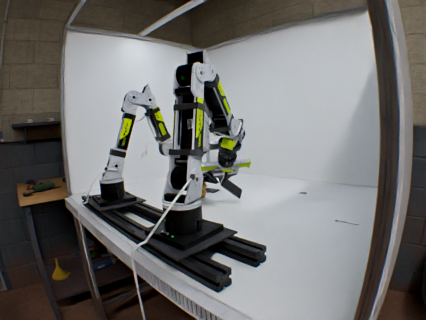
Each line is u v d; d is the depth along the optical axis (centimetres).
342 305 34.3
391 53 18.9
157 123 94.3
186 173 57.8
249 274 48.1
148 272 52.2
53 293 130.8
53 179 170.5
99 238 74.8
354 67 107.0
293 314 34.4
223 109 73.6
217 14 235.9
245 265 51.8
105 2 193.3
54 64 170.6
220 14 232.4
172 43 156.3
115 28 204.3
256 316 35.0
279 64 137.1
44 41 161.7
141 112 146.4
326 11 157.6
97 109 126.7
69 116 115.9
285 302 37.8
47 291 122.0
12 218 152.2
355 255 49.9
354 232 62.1
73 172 119.0
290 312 35.0
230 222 78.6
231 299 40.1
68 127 115.9
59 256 179.2
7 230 148.6
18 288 150.3
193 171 57.7
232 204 97.7
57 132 178.0
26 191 130.2
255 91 151.4
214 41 242.8
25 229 159.4
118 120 136.2
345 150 116.1
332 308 34.1
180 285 45.4
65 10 169.0
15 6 138.1
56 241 177.8
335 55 113.0
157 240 56.0
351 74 108.7
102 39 124.3
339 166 119.1
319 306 35.3
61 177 178.8
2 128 145.7
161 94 155.7
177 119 61.7
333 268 46.3
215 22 238.6
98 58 124.1
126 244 63.9
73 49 113.4
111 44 128.6
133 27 217.0
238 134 85.2
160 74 154.0
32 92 160.5
